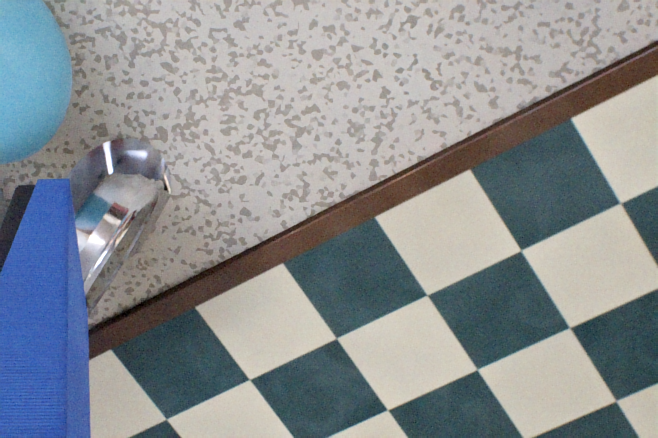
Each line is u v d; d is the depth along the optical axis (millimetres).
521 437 631
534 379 616
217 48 560
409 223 584
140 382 632
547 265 589
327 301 605
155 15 555
